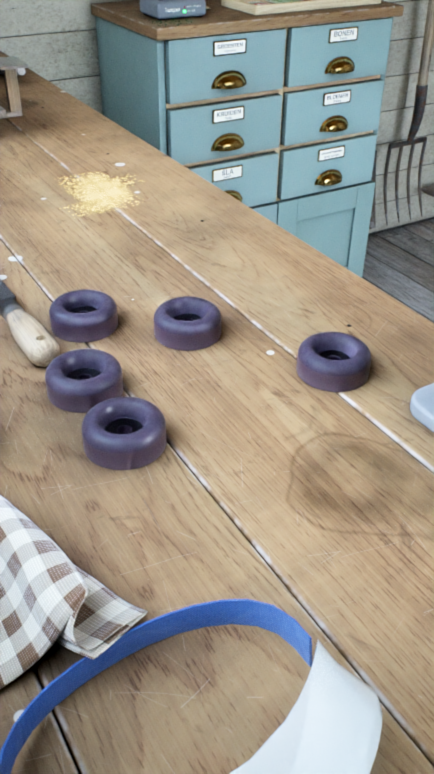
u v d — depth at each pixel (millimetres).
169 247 859
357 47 2048
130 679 408
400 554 485
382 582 466
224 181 2051
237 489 533
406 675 413
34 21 1969
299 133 2097
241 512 514
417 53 2673
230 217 932
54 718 391
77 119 1268
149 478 540
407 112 2791
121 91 2029
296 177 2172
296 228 2283
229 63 1877
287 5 1922
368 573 471
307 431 587
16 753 364
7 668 405
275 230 901
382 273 2751
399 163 2786
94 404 600
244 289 778
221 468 551
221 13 1907
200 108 1900
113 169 1069
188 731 385
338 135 2171
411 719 392
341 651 427
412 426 593
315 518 510
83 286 780
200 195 991
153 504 519
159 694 401
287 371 655
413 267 2796
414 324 724
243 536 496
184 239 877
